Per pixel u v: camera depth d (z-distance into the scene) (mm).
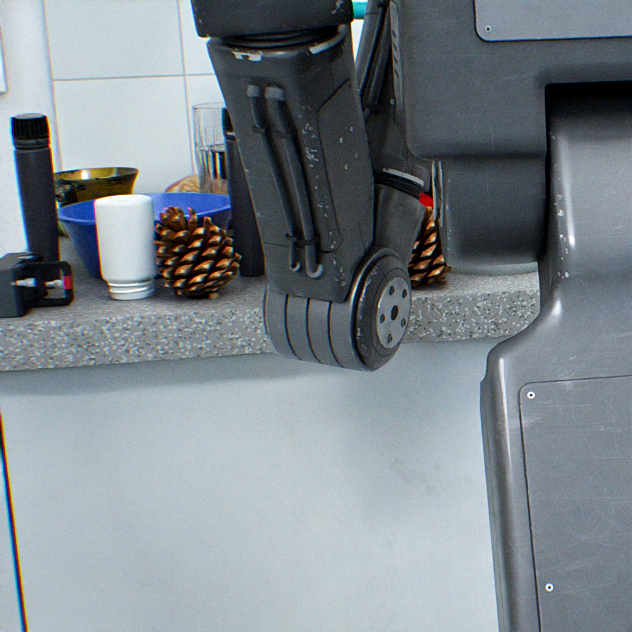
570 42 893
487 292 1329
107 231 1318
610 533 872
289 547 1387
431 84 885
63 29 1795
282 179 1027
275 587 1393
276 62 963
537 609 856
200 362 1335
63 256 1540
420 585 1418
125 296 1336
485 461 943
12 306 1279
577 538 869
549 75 896
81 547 1352
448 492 1403
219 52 973
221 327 1292
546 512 871
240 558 1381
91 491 1343
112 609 1369
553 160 920
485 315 1332
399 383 1372
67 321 1268
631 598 864
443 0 876
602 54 898
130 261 1324
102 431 1333
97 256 1407
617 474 882
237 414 1351
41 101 1815
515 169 914
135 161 1842
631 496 880
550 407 888
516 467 877
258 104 992
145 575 1368
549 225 928
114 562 1360
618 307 911
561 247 906
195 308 1298
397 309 1124
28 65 1804
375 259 1102
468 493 1407
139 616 1375
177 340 1288
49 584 1354
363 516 1393
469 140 896
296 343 1105
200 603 1383
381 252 1110
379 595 1413
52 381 1316
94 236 1394
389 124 1135
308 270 1063
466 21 880
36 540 1343
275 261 1075
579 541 869
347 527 1393
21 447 1323
